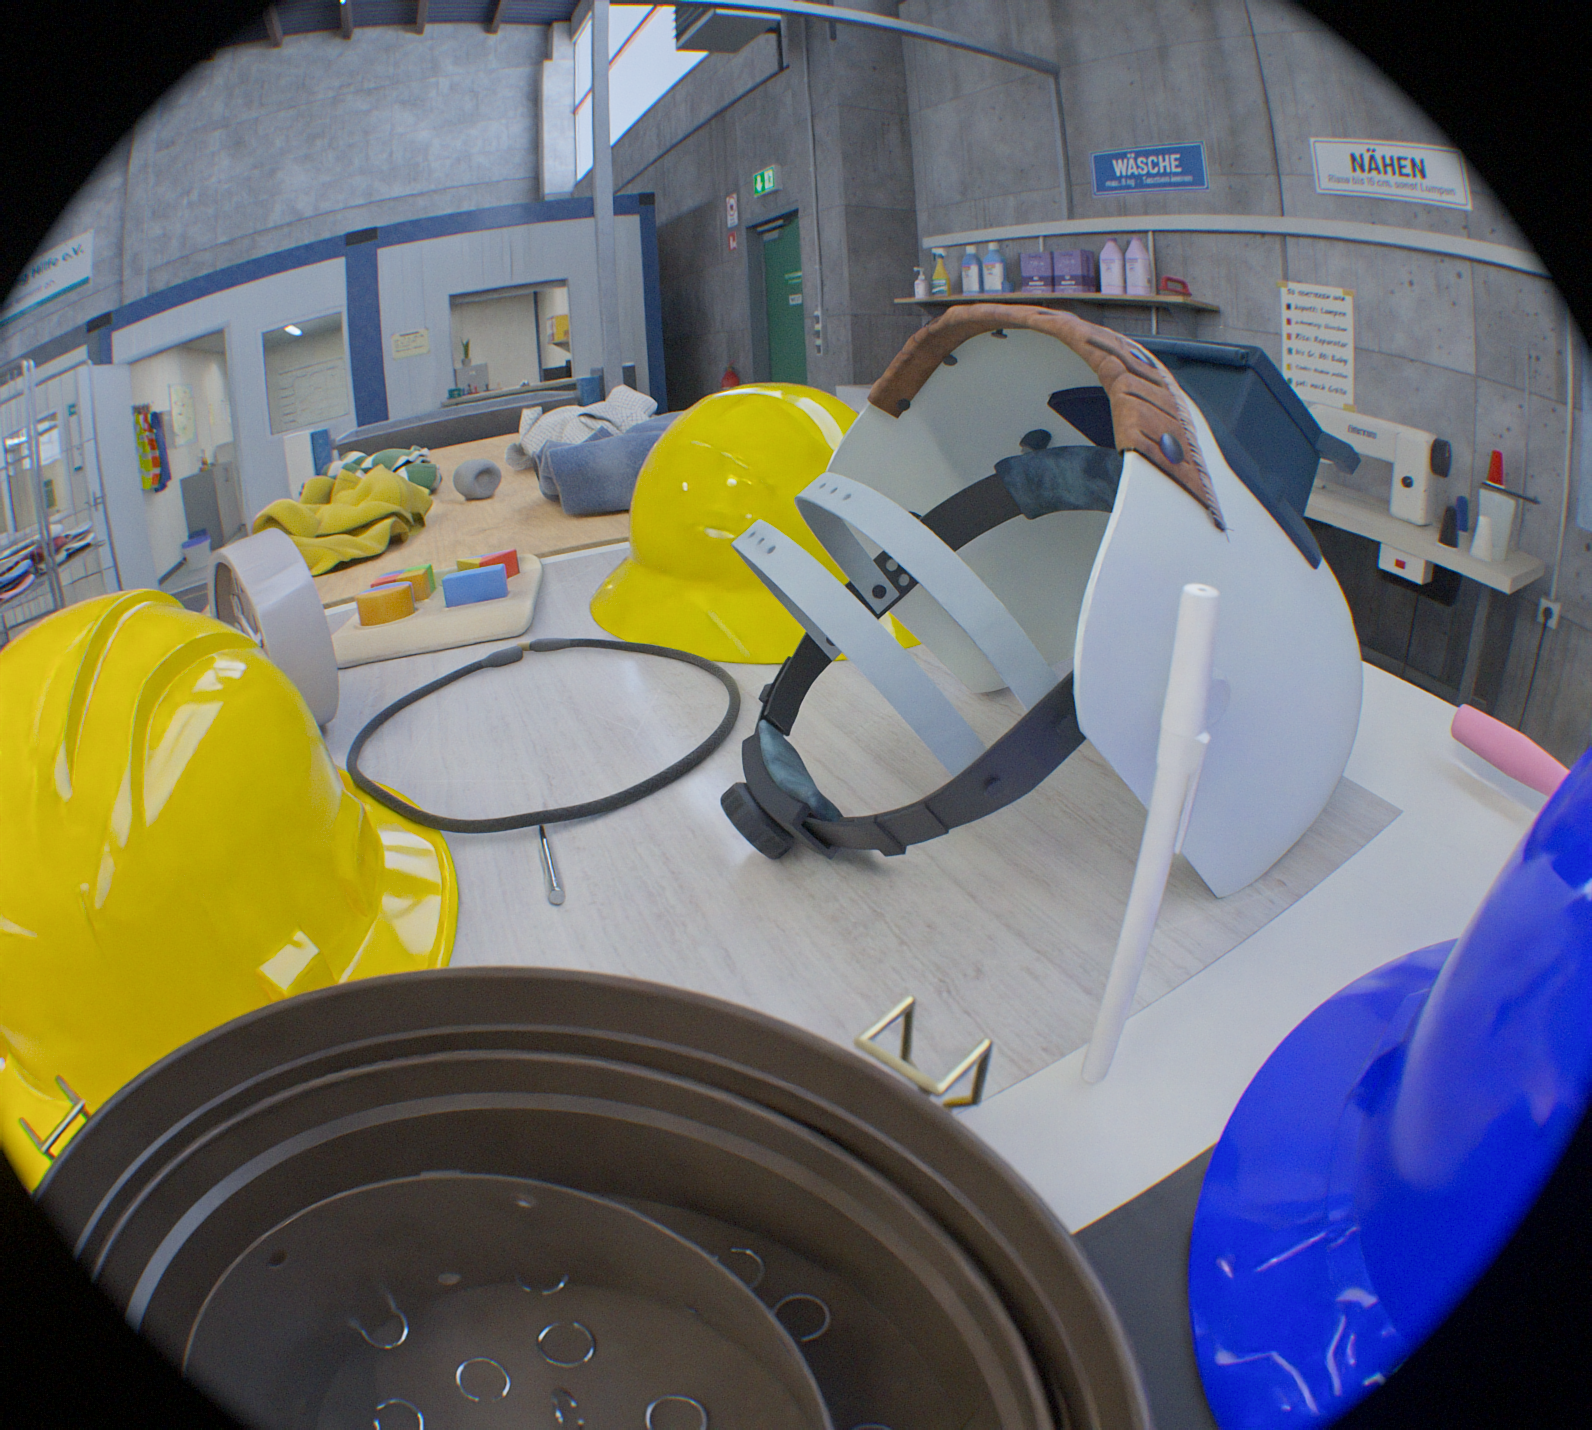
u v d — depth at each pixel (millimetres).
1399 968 218
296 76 7102
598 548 826
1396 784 340
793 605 367
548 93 8871
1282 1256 131
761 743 333
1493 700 1629
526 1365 135
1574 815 111
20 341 6560
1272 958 249
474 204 9633
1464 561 1314
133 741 184
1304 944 252
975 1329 113
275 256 4461
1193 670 155
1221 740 242
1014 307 246
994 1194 117
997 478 358
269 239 8352
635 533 590
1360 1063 175
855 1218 141
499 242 5287
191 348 6420
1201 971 250
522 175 9726
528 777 399
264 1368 98
